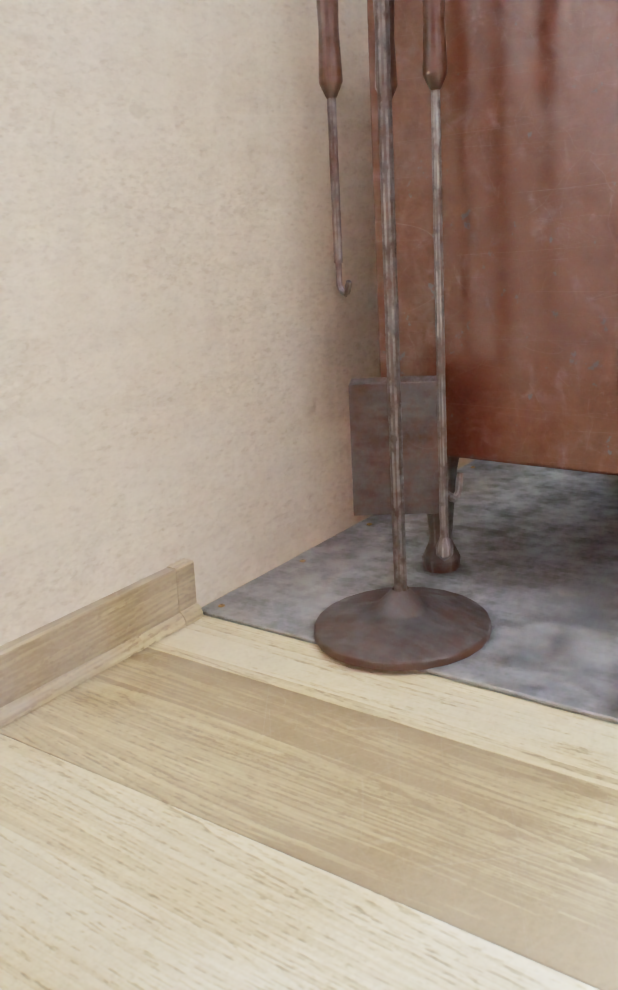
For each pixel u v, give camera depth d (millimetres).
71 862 727
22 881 710
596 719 870
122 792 808
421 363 1123
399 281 1119
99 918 668
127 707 944
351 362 1379
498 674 947
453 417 1112
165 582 1093
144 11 1019
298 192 1250
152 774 831
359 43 1331
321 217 1294
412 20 1047
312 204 1276
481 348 1075
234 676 990
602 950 613
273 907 667
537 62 977
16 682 941
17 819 783
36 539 963
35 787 824
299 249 1262
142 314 1051
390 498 1073
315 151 1272
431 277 1094
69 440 986
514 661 971
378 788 790
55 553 983
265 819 761
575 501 1436
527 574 1182
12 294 918
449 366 1102
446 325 1094
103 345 1011
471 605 1075
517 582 1161
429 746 845
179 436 1112
